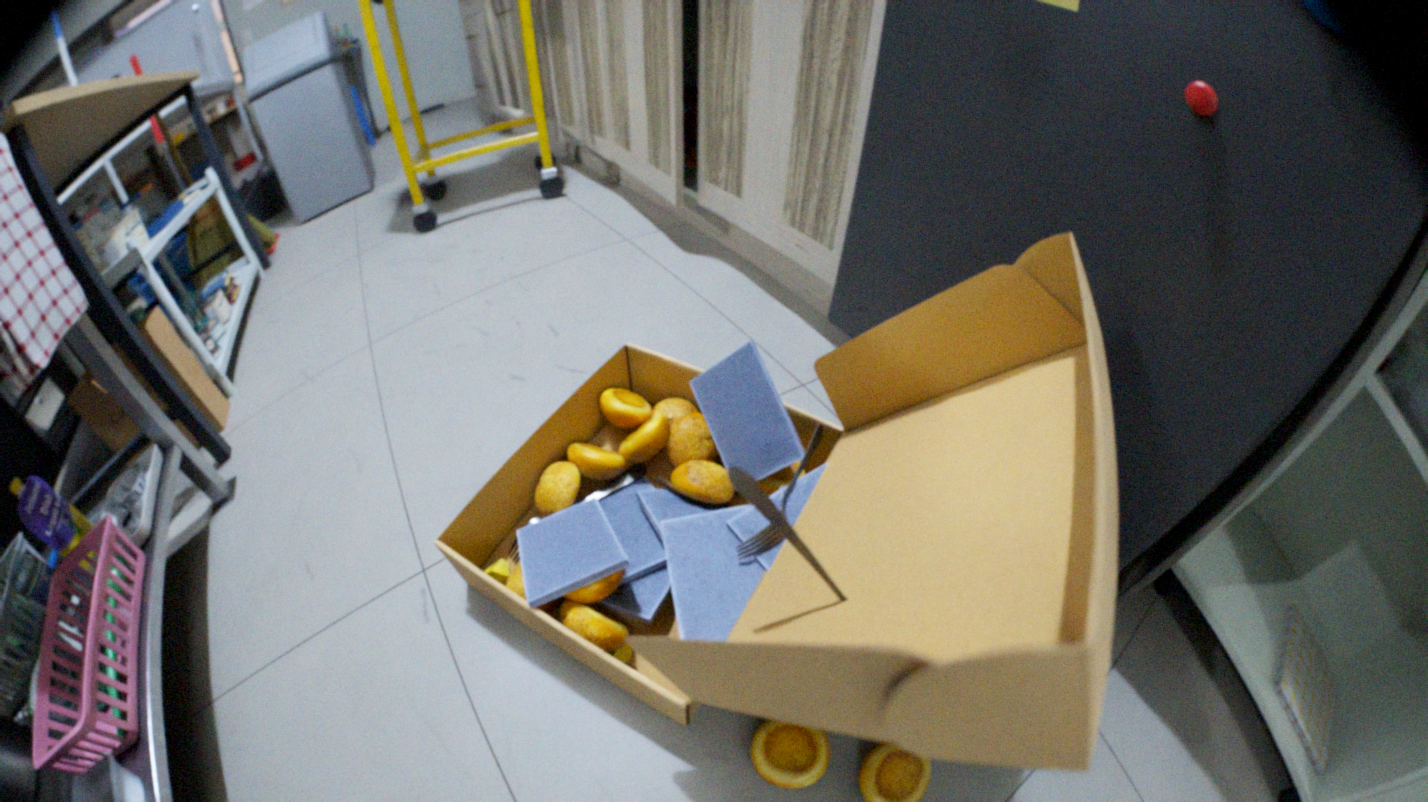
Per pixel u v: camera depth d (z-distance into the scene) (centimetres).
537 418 68.7
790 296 84.5
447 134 180.4
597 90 86.5
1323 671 35.0
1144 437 34.0
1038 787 43.4
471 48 134.1
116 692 28.4
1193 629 51.3
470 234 103.5
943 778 44.8
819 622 34.6
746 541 44.6
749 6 43.0
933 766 45.5
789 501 49.1
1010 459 29.7
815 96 47.4
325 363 79.6
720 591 45.0
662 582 51.4
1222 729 43.3
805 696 24.1
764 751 43.7
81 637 31.1
